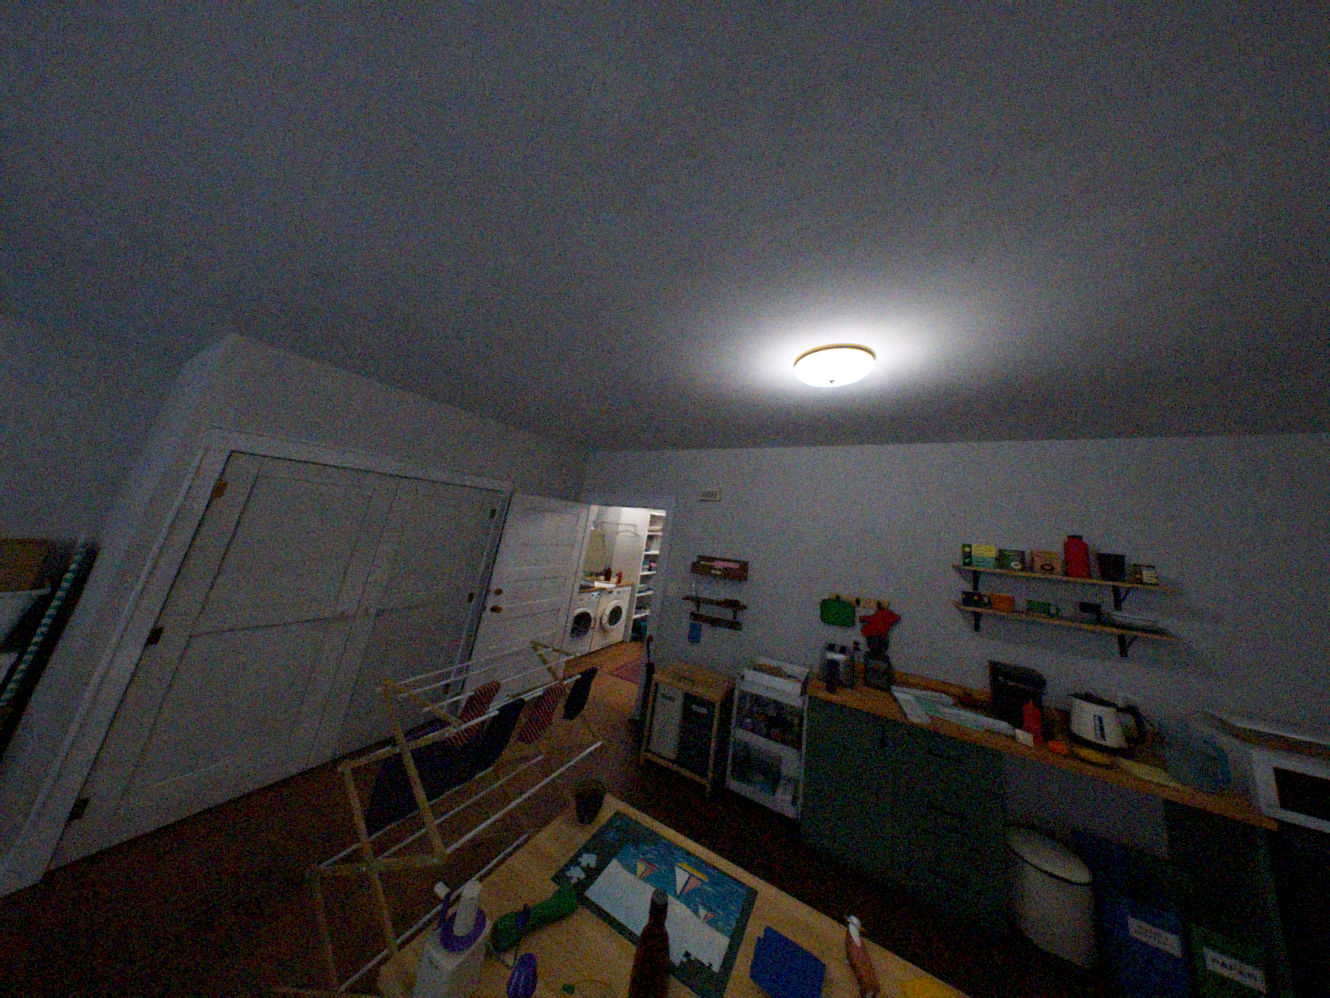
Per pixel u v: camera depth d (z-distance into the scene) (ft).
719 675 7.911
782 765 6.824
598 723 8.552
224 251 3.527
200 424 5.147
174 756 5.049
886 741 5.369
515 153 2.297
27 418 5.654
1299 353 3.529
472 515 8.711
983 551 6.283
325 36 1.801
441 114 2.109
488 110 2.065
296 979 3.551
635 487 10.844
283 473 5.889
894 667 6.852
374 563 6.991
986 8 1.504
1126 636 5.624
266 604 5.782
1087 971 4.233
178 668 5.061
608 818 3.471
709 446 9.679
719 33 1.656
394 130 2.225
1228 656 5.137
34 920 3.819
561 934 2.467
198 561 5.168
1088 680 5.686
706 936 2.523
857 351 4.095
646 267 3.199
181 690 5.087
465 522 8.566
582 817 3.352
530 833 4.843
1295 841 3.683
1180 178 2.077
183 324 5.248
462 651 8.466
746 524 8.941
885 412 6.075
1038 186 2.196
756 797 6.251
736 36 1.661
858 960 2.328
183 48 1.907
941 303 3.302
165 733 4.980
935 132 1.965
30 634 5.335
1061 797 5.502
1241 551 5.327
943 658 6.559
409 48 1.817
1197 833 4.506
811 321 3.757
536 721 4.060
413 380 6.702
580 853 3.065
